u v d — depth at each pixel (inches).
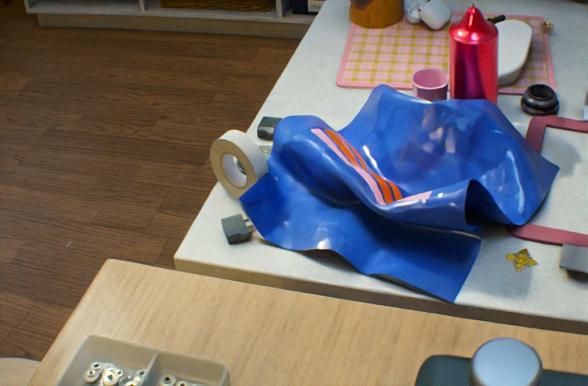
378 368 21.60
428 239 33.63
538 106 39.71
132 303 24.36
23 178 95.46
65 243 85.39
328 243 33.17
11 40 125.70
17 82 114.36
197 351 22.67
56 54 119.65
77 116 105.01
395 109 37.13
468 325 22.41
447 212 31.18
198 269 34.50
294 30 114.40
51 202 91.20
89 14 123.96
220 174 37.13
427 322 22.68
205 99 104.81
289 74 45.26
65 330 23.70
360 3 48.18
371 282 32.32
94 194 91.56
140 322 23.72
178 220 86.59
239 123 99.71
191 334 23.19
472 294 31.23
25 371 36.82
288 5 113.55
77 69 115.08
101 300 24.57
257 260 33.95
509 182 34.74
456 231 33.39
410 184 36.36
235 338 22.93
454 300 31.10
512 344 9.31
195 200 88.93
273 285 33.58
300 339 22.68
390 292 31.84
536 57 44.22
